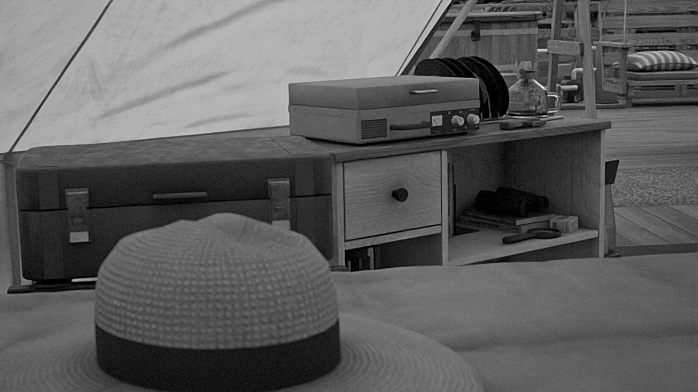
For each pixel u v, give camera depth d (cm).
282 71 299.6
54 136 282.6
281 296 73.5
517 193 295.0
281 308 73.4
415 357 82.9
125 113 286.3
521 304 103.1
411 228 246.2
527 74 290.9
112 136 294.4
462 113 254.4
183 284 73.2
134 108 285.8
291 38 286.4
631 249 420.2
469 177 301.6
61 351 84.6
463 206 301.4
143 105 286.3
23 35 231.5
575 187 290.0
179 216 192.0
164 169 190.2
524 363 86.6
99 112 281.5
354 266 240.8
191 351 72.8
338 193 232.4
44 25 233.9
